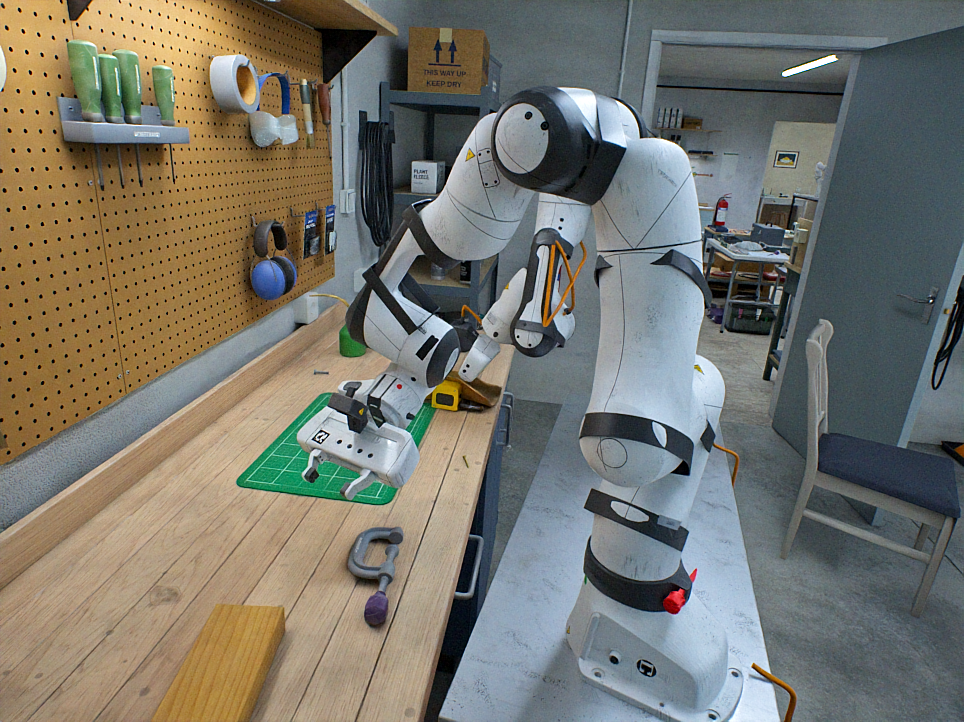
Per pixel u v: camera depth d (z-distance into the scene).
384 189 2.211
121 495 1.061
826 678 1.875
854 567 2.397
